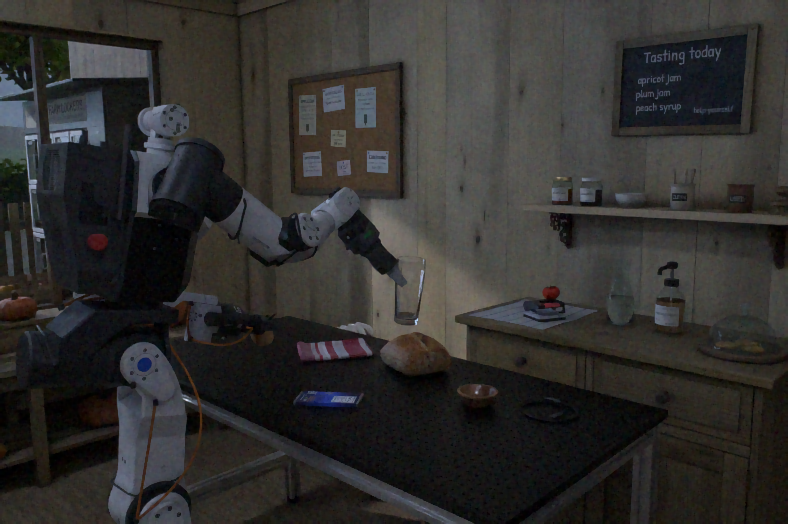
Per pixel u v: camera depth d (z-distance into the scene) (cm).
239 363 206.0
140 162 127.8
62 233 127.7
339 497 277.5
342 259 349.1
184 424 145.9
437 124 293.2
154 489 142.4
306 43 351.9
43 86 329.0
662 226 226.6
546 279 261.6
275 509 268.3
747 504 169.9
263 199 395.4
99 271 127.8
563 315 221.5
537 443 145.9
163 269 135.1
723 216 196.7
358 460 138.3
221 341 232.2
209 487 243.0
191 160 121.6
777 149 199.5
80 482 292.5
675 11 216.3
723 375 167.9
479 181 280.0
